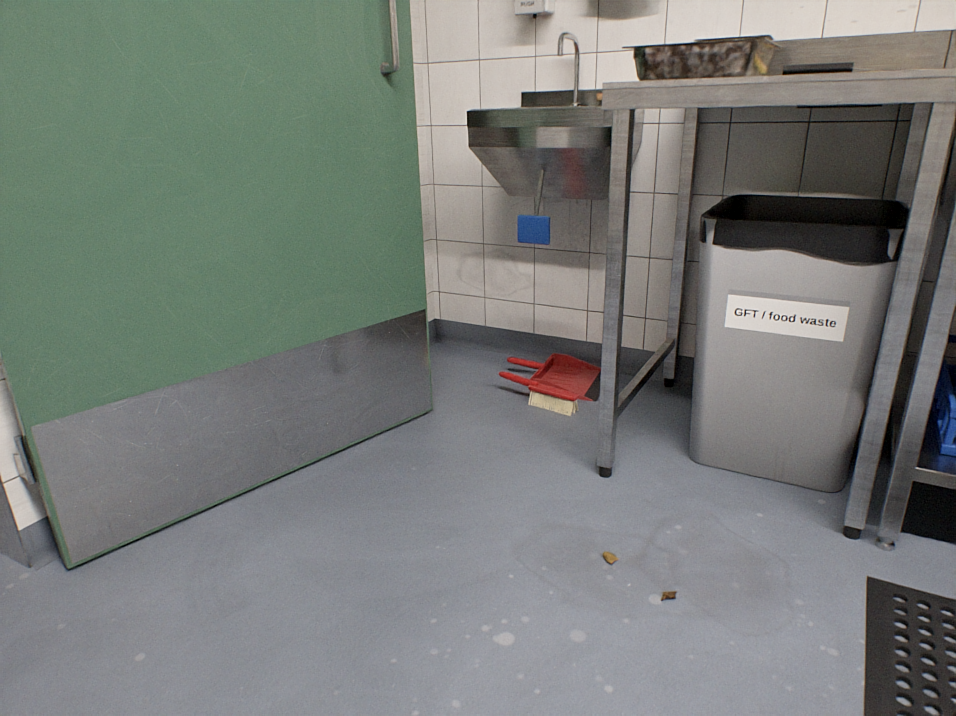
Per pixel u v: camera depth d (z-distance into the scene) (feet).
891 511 4.282
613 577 4.216
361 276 5.518
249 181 4.632
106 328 4.190
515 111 5.791
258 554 4.528
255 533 4.753
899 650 3.603
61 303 3.976
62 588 4.255
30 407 3.989
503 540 4.602
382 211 5.514
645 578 4.199
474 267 7.916
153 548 4.621
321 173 5.021
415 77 7.311
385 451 5.833
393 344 5.946
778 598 4.002
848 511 4.450
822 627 3.775
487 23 6.854
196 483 4.887
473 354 8.034
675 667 3.537
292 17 4.573
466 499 5.091
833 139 5.699
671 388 6.940
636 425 6.173
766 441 5.124
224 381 4.853
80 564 4.477
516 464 5.565
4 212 3.668
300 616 3.965
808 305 4.614
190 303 4.538
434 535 4.676
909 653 3.558
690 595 4.045
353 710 3.337
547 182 6.240
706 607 3.947
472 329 8.223
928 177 3.633
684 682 3.444
